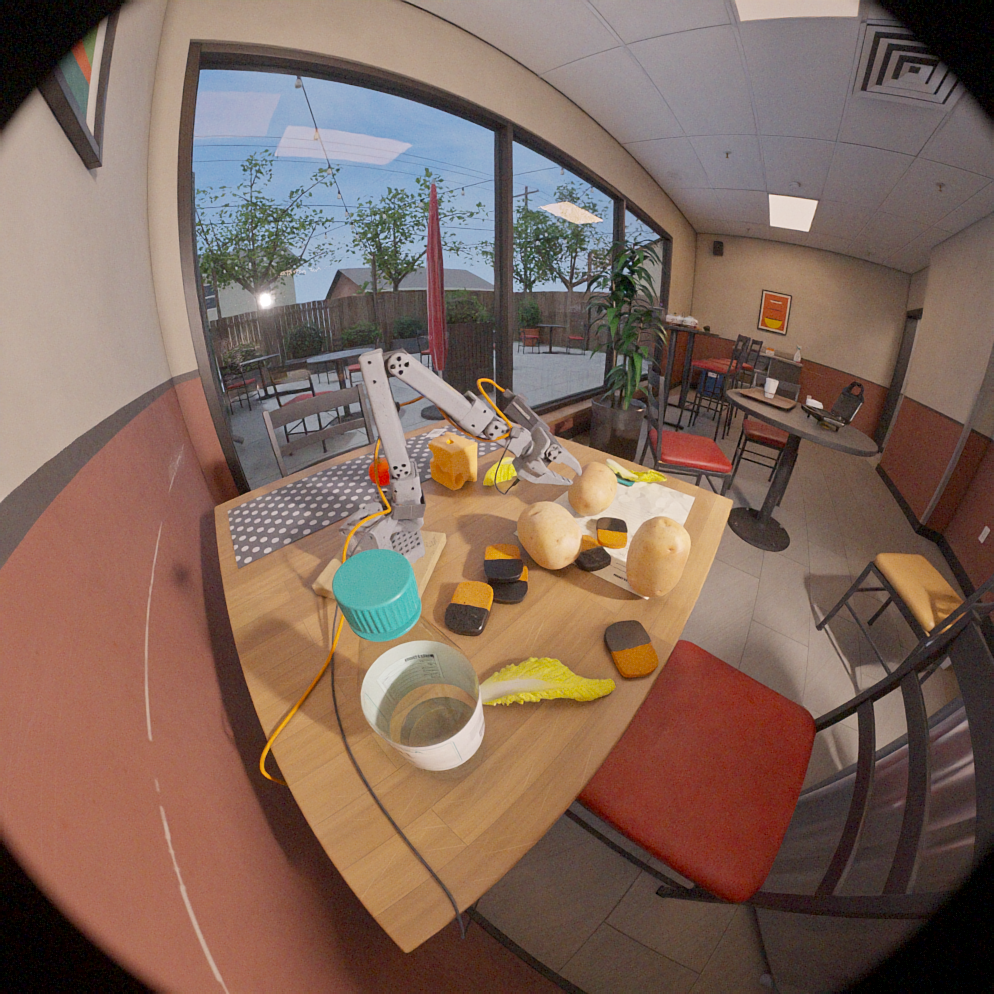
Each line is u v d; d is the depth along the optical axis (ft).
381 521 1.126
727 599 3.869
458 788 0.603
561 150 4.764
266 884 0.313
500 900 1.228
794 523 5.289
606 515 1.654
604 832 1.691
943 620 1.170
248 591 1.132
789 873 0.677
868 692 0.868
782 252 9.807
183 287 2.049
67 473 0.438
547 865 1.485
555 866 1.472
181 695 0.638
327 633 1.009
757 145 3.852
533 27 2.000
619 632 1.000
